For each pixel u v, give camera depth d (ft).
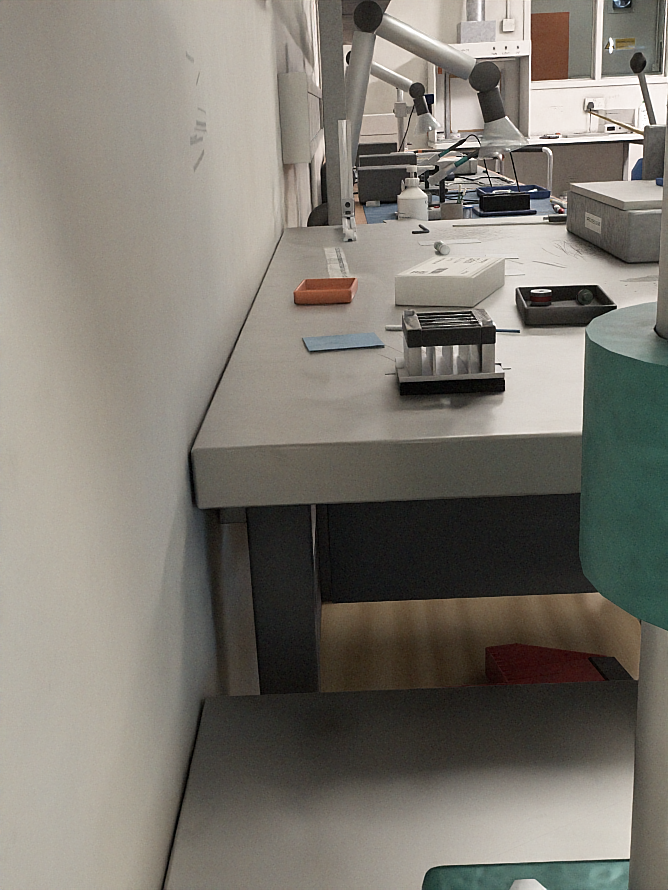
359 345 2.813
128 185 1.595
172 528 1.847
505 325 3.009
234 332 3.010
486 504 2.376
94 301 1.347
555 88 26.365
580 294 3.170
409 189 7.557
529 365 2.546
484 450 2.038
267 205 4.589
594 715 1.963
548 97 26.432
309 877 1.586
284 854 1.637
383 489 2.064
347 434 2.080
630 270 3.834
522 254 4.357
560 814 1.697
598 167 26.964
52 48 1.199
